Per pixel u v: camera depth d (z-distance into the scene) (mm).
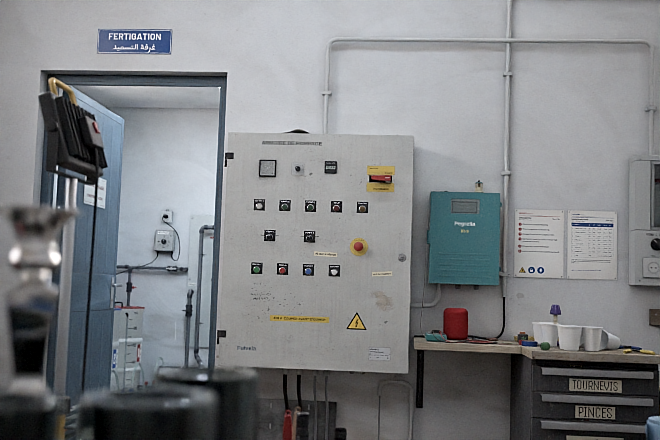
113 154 4838
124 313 6353
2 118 4037
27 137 4019
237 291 3609
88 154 1986
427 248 3816
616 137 3784
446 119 3856
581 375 3096
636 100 3790
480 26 3877
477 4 3887
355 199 3598
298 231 3607
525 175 3805
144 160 7006
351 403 3788
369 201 3592
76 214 773
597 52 3822
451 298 3788
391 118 3878
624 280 3731
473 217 3702
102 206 4673
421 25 3901
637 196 3648
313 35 3941
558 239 3766
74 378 4344
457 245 3698
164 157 6994
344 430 2171
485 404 3738
